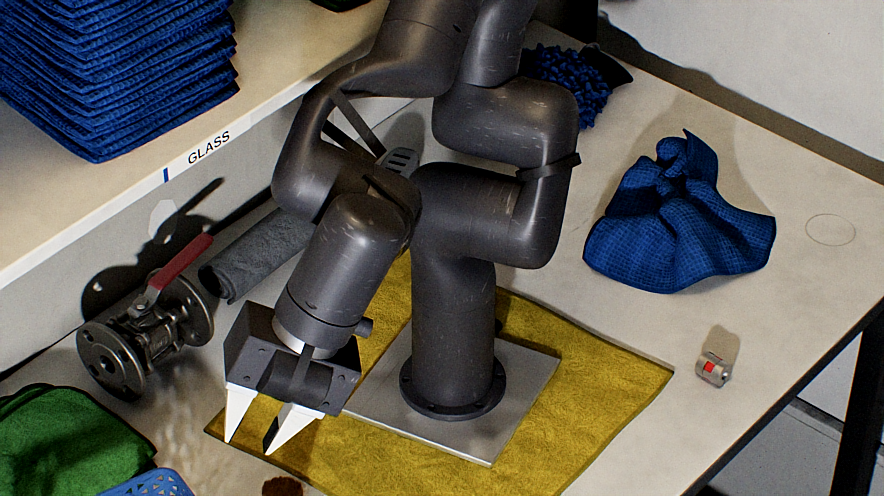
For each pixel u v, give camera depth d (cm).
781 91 275.4
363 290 174.7
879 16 256.8
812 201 258.7
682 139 260.8
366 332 180.3
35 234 182.7
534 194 205.1
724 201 252.9
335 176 178.2
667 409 229.1
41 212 185.1
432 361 222.3
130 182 188.7
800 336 238.7
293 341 177.4
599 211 256.8
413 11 185.0
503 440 223.4
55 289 233.1
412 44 183.6
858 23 259.8
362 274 173.4
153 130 194.0
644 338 238.3
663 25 284.3
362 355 235.2
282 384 177.1
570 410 228.4
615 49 293.6
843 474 287.0
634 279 245.7
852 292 244.9
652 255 247.4
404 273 246.4
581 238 252.6
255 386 179.4
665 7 282.2
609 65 277.8
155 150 192.5
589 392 230.7
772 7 268.6
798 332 239.2
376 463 221.8
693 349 236.9
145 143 193.2
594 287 245.4
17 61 192.5
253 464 221.9
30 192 187.4
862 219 255.9
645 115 272.9
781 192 260.1
